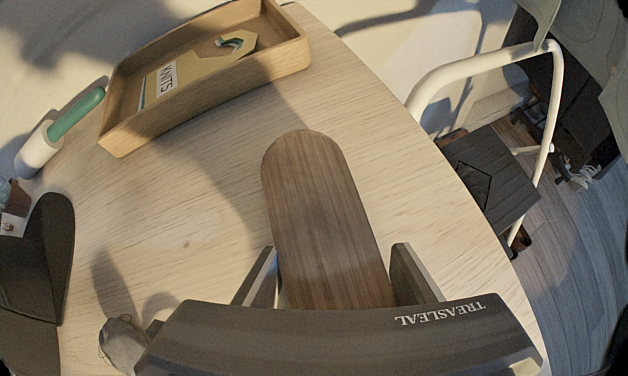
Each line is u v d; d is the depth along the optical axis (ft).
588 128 1.415
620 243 1.885
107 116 0.654
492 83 3.023
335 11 1.134
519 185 1.462
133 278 0.492
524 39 1.822
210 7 0.882
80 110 0.731
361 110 0.615
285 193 0.417
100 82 0.889
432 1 1.227
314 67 0.715
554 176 2.821
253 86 0.685
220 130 0.652
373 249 0.360
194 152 0.632
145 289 0.476
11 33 0.349
